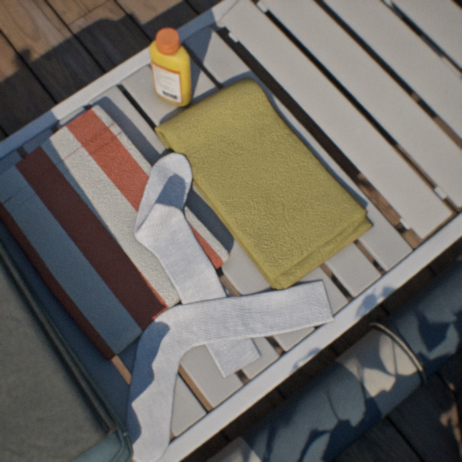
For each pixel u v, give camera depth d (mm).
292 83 1092
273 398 1265
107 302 954
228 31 1549
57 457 745
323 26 1066
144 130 1082
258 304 977
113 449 774
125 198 1005
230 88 1061
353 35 1539
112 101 1102
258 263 982
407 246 1005
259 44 1116
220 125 1048
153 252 972
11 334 794
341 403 1133
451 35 977
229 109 1047
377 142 1031
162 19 1565
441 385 1264
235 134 1049
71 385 773
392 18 1016
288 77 1095
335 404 1134
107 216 996
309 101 1079
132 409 930
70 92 1503
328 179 1027
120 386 945
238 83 1070
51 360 783
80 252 979
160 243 975
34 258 978
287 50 1094
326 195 1012
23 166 1027
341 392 1142
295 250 982
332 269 998
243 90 1056
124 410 934
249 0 1123
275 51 1104
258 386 941
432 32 989
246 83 1067
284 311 972
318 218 997
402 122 1013
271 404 1261
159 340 962
